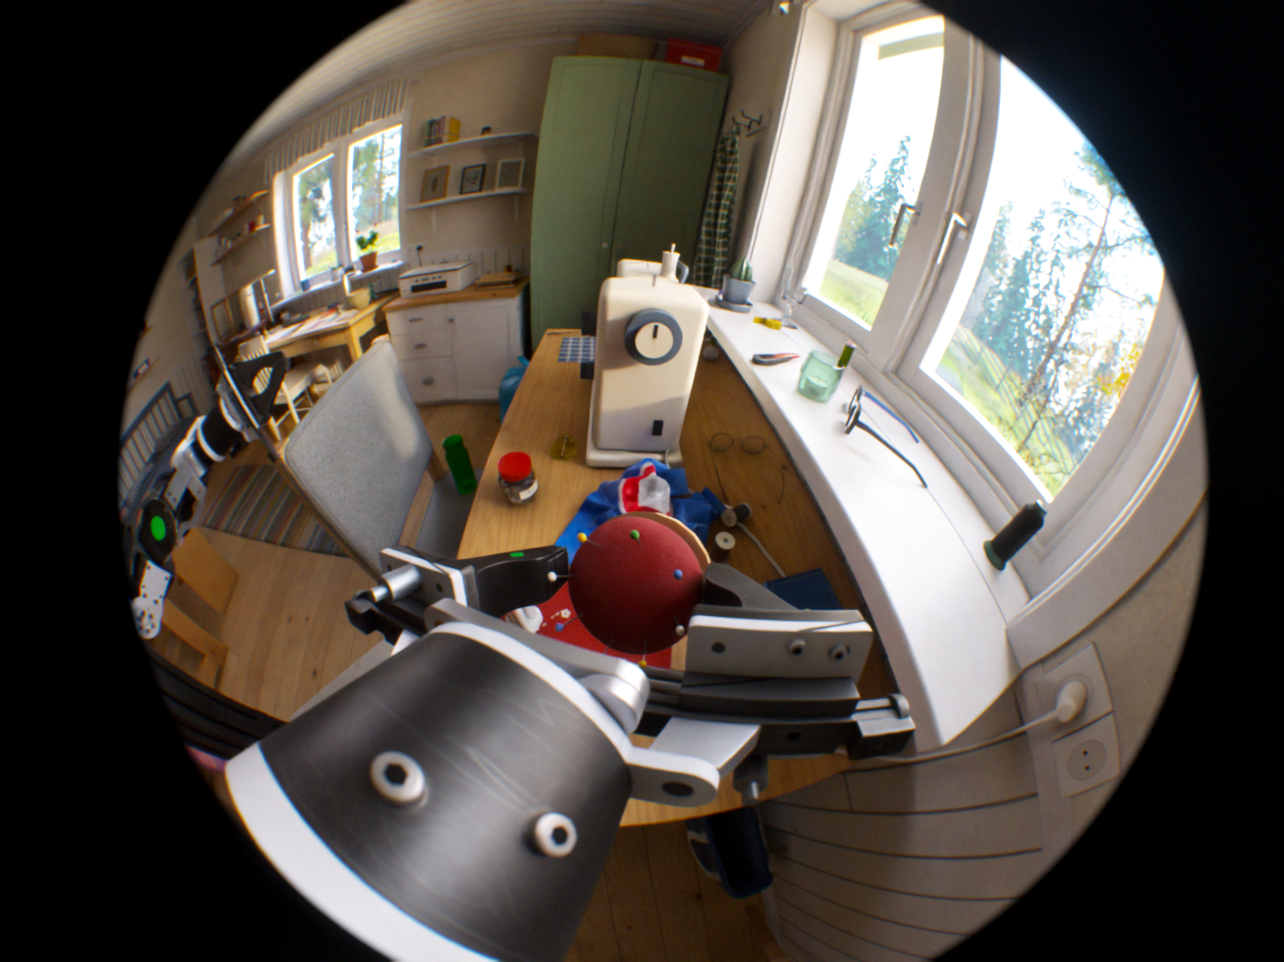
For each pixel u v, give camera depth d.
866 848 0.258
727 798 0.243
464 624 0.051
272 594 0.719
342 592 0.891
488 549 0.420
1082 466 0.182
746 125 0.685
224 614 0.483
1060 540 0.207
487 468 0.527
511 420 0.631
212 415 0.106
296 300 1.206
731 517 0.500
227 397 0.121
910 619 0.212
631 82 0.699
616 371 0.449
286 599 0.745
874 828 0.270
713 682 0.064
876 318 0.576
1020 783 0.098
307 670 0.613
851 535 0.281
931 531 0.294
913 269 0.417
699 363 0.962
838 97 0.390
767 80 0.491
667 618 0.129
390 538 0.530
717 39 0.576
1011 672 0.166
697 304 0.394
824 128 0.494
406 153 0.787
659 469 0.503
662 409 0.506
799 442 0.373
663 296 0.385
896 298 0.478
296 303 1.222
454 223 1.355
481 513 0.460
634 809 0.227
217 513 0.753
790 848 0.443
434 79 0.523
